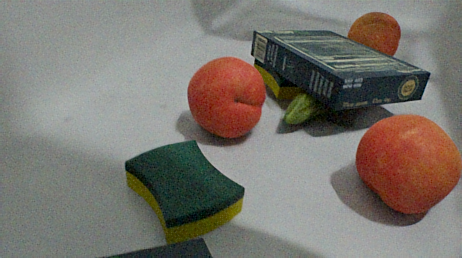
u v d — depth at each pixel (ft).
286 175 1.202
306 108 1.399
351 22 2.678
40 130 1.291
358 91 1.312
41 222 0.954
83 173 1.126
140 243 0.926
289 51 1.501
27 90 1.305
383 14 1.954
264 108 1.564
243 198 1.018
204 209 0.919
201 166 1.057
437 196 0.974
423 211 1.112
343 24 2.670
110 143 1.265
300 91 1.648
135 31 1.811
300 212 1.066
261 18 2.677
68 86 1.454
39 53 1.340
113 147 1.248
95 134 1.302
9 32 1.224
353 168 1.264
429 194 0.963
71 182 1.088
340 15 2.728
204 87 1.210
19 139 1.233
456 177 0.979
